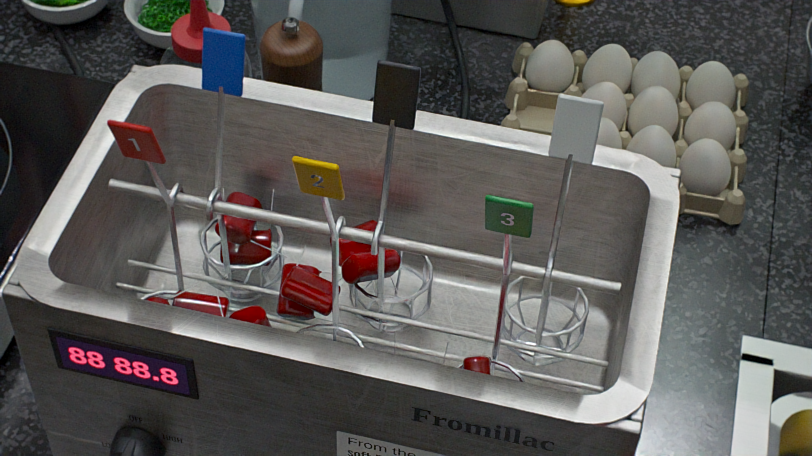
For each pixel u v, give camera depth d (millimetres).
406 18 1275
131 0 1230
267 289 897
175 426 831
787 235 1104
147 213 937
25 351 810
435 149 872
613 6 1295
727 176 1099
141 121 891
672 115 1133
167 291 880
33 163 1041
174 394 802
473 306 943
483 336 876
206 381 785
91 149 844
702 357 1018
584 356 917
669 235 809
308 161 712
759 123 1192
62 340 787
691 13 1292
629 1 1301
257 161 921
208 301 852
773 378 1006
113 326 767
